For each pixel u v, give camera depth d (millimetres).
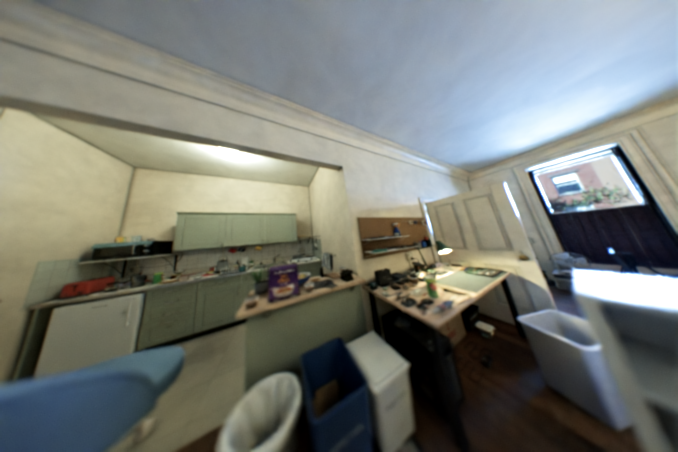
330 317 1056
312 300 1026
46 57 751
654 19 912
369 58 997
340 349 892
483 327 1274
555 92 1377
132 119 851
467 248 1712
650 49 1078
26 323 1142
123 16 740
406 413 690
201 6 728
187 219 1954
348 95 1247
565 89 1354
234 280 1829
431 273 1430
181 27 792
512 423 708
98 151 1632
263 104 1222
